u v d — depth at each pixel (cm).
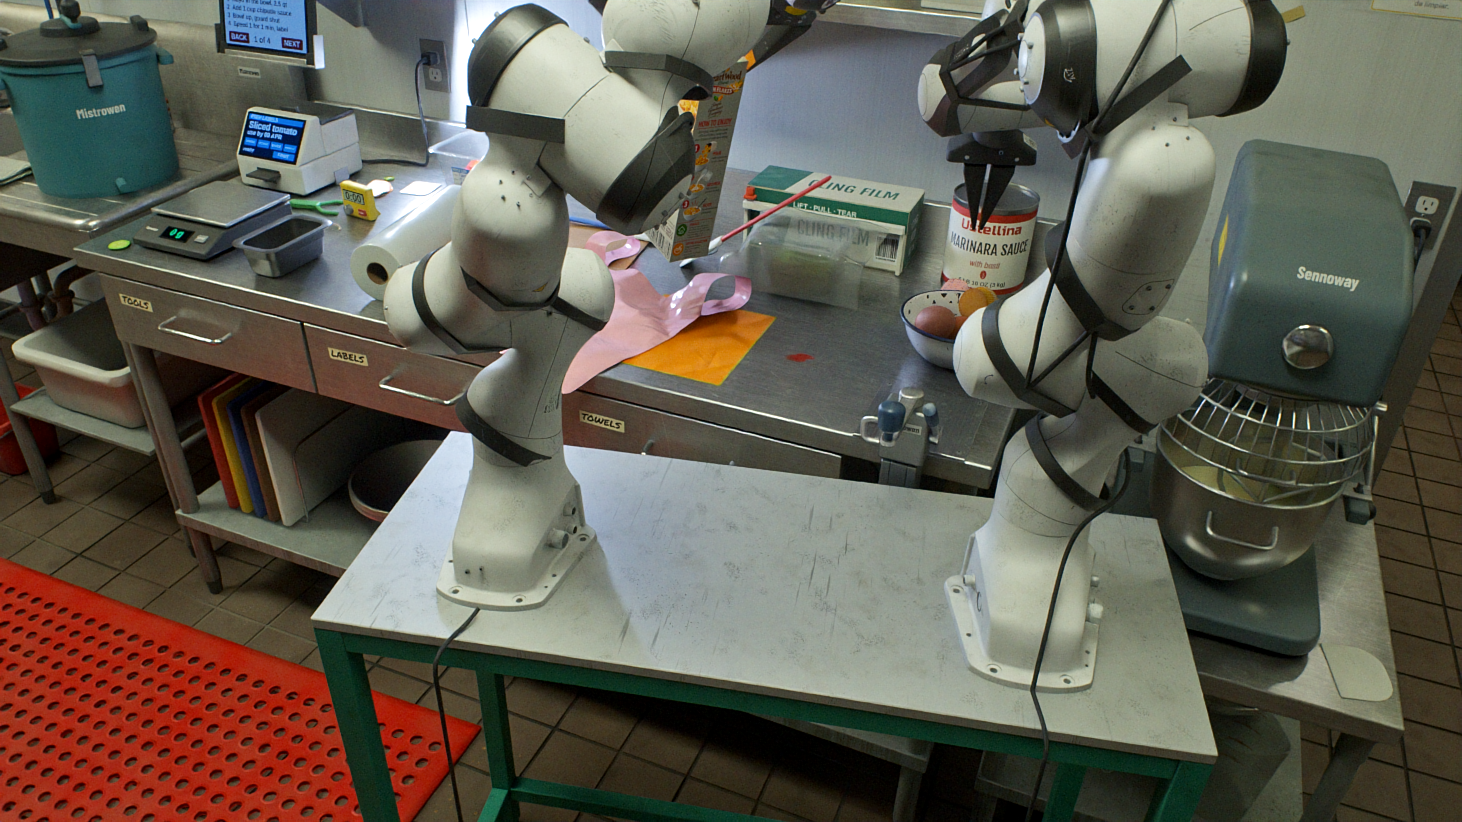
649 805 194.3
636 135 87.7
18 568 262.7
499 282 98.5
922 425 145.0
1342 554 186.7
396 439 269.5
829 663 119.4
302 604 256.7
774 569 132.8
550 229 93.0
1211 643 167.2
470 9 233.7
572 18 225.4
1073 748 113.3
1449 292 185.4
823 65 209.5
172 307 203.9
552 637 121.8
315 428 240.4
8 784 209.5
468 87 90.4
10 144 292.5
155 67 236.7
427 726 224.6
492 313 107.3
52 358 252.4
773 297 196.3
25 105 223.1
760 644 121.6
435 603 126.2
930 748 192.6
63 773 211.1
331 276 198.4
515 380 121.8
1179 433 174.7
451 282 107.1
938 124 126.0
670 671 117.9
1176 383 105.7
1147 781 193.8
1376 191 151.4
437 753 218.7
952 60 118.4
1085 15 84.5
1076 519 116.3
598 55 89.4
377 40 247.3
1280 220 142.9
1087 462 111.4
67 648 240.3
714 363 174.4
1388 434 202.2
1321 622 171.7
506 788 196.4
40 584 258.1
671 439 171.7
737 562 133.7
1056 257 94.9
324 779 212.6
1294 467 171.2
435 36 240.7
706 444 169.4
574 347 121.0
